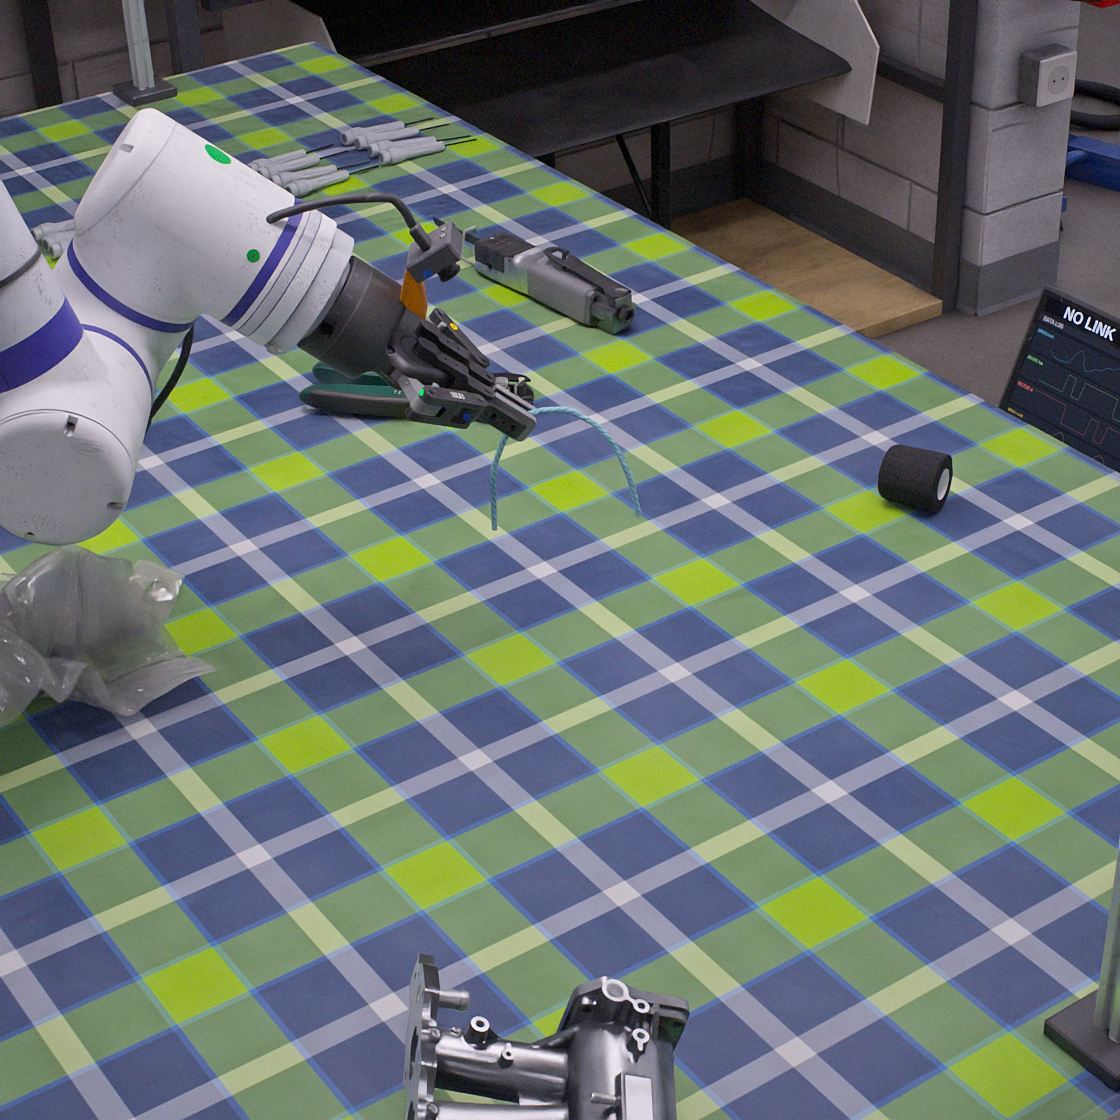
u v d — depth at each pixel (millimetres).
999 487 1829
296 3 3488
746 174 4429
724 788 1503
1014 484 1833
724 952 1365
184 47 2961
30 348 1348
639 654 1641
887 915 1389
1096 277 4151
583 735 1558
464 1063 1220
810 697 1588
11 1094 1280
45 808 1506
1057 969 1342
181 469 1897
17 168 2493
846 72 3653
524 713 1583
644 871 1432
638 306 2140
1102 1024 1278
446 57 3592
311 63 2757
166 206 1429
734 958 1360
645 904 1405
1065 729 1546
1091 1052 1266
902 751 1531
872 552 1750
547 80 3561
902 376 2001
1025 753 1525
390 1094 1272
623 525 1797
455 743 1555
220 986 1353
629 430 1931
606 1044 1197
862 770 1515
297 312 1470
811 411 1950
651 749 1542
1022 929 1374
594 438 1921
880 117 4078
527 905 1408
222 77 2724
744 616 1679
